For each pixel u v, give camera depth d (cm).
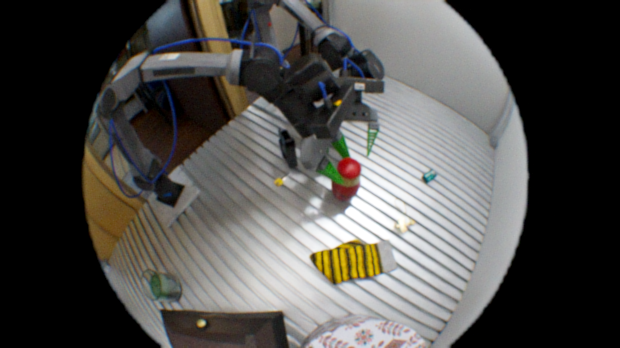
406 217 46.2
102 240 56.0
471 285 31.7
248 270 42.1
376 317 33.6
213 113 132.5
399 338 22.1
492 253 30.4
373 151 57.7
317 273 42.1
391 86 75.3
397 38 62.5
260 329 25.0
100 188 59.4
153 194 52.7
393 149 57.5
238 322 26.1
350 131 62.8
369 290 38.0
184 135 169.9
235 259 43.4
